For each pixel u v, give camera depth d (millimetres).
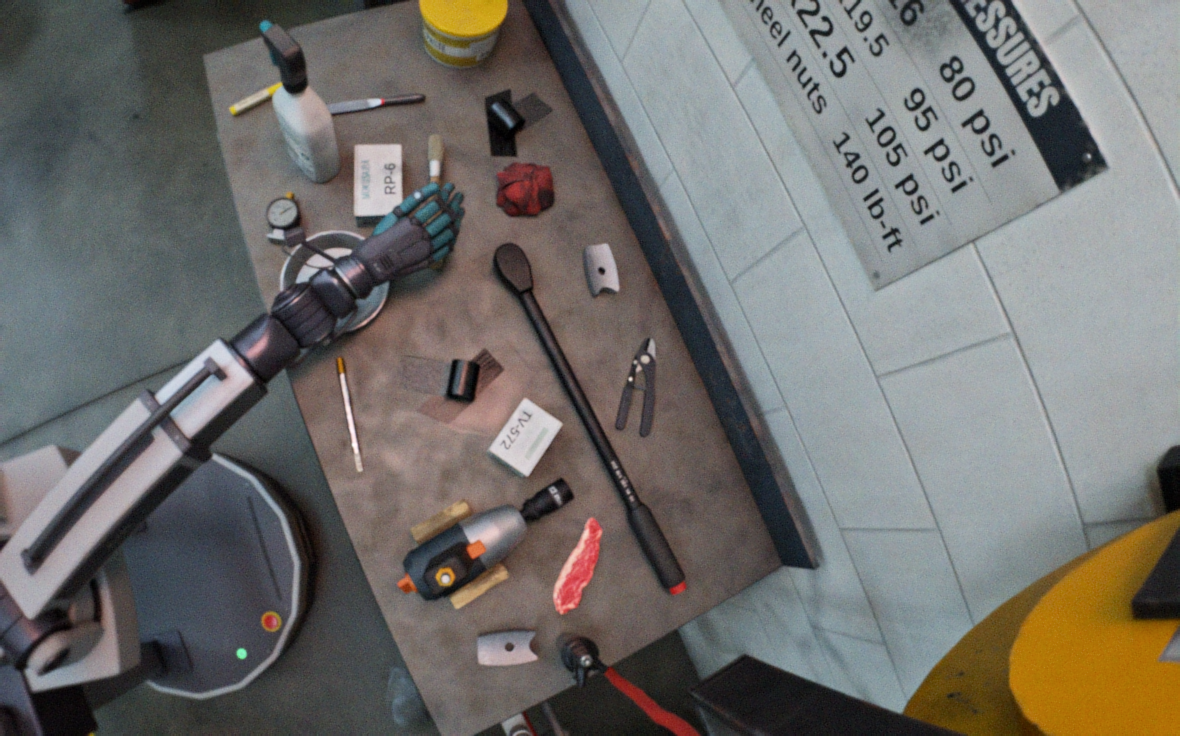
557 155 1009
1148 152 341
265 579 1292
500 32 1034
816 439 854
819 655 1057
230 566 1274
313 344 748
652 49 857
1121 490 447
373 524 806
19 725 568
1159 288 369
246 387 679
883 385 696
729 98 753
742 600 1285
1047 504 531
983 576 638
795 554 914
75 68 1590
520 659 802
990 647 336
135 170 1611
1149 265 372
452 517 807
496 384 898
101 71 1622
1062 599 286
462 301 910
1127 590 251
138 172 1613
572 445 910
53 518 528
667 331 995
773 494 913
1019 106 424
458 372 844
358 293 767
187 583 1234
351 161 907
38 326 1426
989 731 261
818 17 572
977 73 446
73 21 1609
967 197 505
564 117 1030
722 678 381
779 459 961
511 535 790
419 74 971
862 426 755
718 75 754
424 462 844
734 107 752
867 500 794
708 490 955
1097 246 410
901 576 777
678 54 809
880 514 778
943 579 702
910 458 694
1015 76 416
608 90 1016
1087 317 439
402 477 831
